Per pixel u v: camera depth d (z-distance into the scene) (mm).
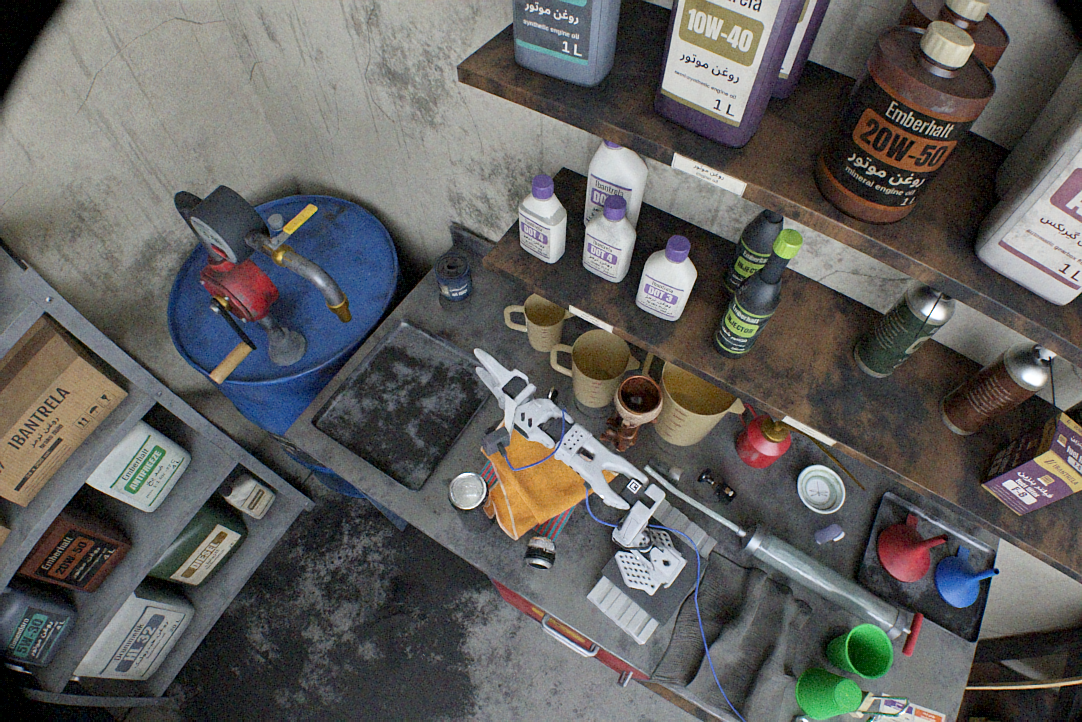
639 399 957
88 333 873
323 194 1534
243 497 1638
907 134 388
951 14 413
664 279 732
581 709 1614
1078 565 637
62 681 1102
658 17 629
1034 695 1444
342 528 1854
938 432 729
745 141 504
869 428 729
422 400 1101
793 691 867
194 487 1349
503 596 1572
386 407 1091
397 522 1769
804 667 885
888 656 804
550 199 758
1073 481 574
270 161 1448
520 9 506
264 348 1191
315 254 1322
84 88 924
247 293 939
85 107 946
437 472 1033
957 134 381
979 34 410
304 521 1859
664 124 528
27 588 1049
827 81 580
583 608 926
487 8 777
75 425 969
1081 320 433
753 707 836
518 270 840
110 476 1138
